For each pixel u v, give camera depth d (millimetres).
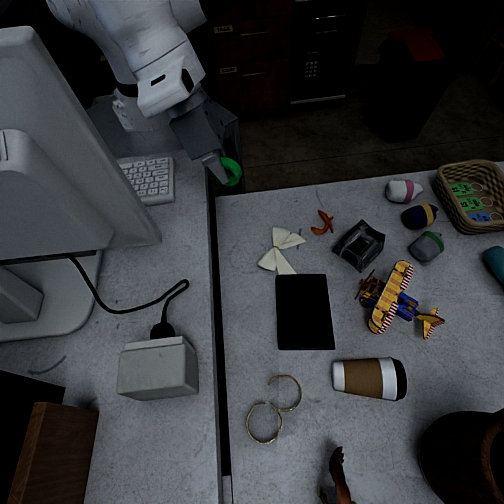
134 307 568
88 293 570
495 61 2435
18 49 235
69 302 563
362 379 495
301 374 557
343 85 2092
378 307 534
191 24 449
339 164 1978
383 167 1941
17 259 490
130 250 632
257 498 471
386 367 497
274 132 2174
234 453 502
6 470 370
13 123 278
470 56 2426
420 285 628
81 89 2048
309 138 2120
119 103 936
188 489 425
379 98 2057
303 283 630
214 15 444
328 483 475
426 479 451
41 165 306
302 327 585
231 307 630
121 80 854
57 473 378
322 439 504
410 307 544
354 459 488
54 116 284
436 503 455
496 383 530
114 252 632
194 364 477
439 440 416
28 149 290
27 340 548
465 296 611
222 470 473
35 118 278
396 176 780
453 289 620
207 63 2268
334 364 524
